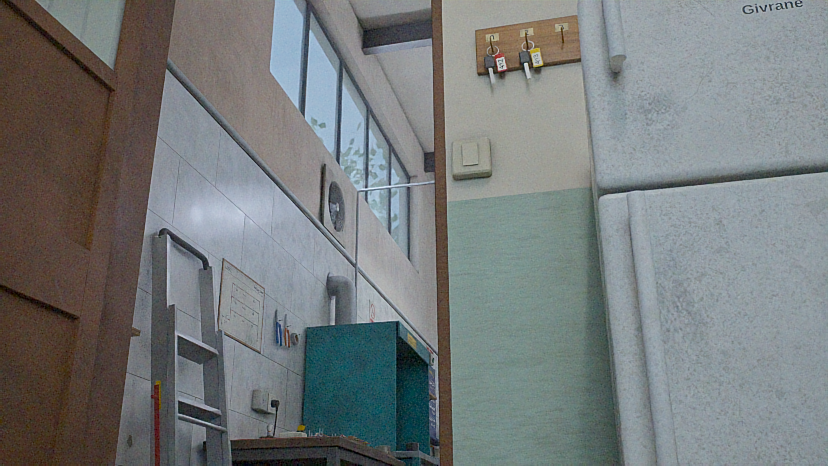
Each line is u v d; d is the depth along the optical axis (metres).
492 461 1.489
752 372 0.896
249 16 3.940
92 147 1.877
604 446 1.451
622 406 0.919
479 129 1.759
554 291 1.581
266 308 3.780
